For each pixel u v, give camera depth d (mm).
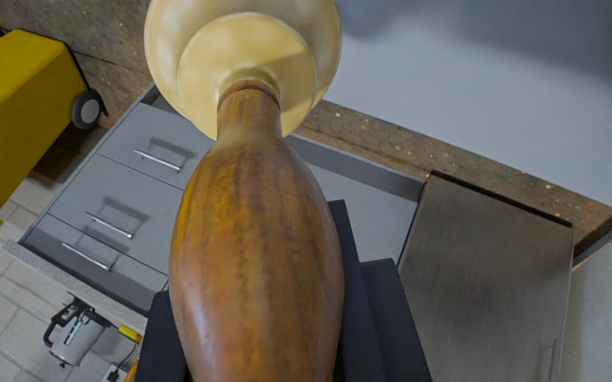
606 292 1116
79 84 1882
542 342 1115
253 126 80
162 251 1264
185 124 1541
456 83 288
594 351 1060
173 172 1423
